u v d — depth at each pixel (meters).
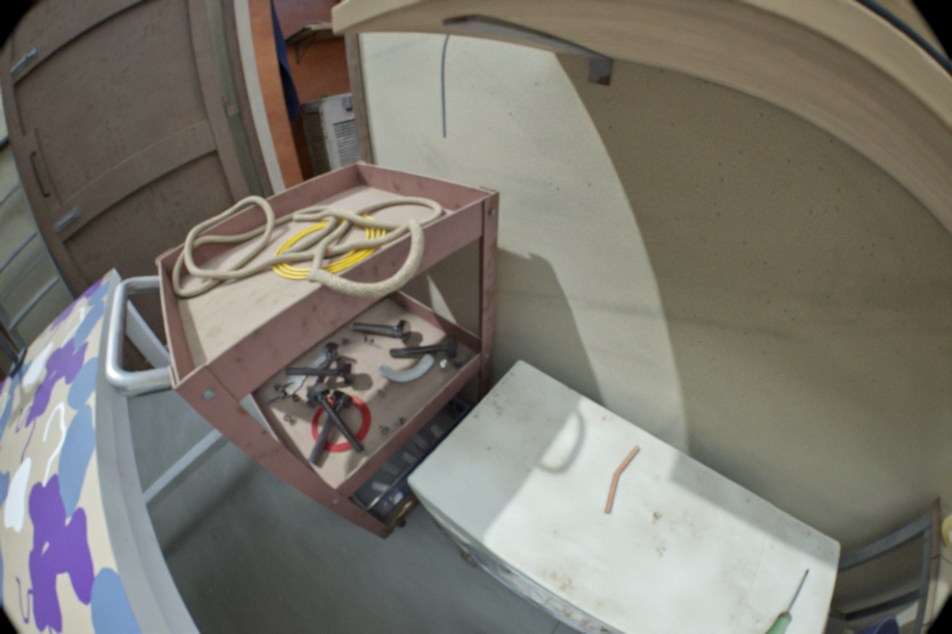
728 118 0.194
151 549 0.137
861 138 0.069
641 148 0.275
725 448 0.397
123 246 0.783
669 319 0.368
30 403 0.137
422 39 0.338
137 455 0.814
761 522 0.299
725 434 0.386
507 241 0.483
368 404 0.569
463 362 0.643
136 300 0.927
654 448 0.421
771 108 0.157
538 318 0.538
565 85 0.281
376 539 0.759
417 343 0.682
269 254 0.398
